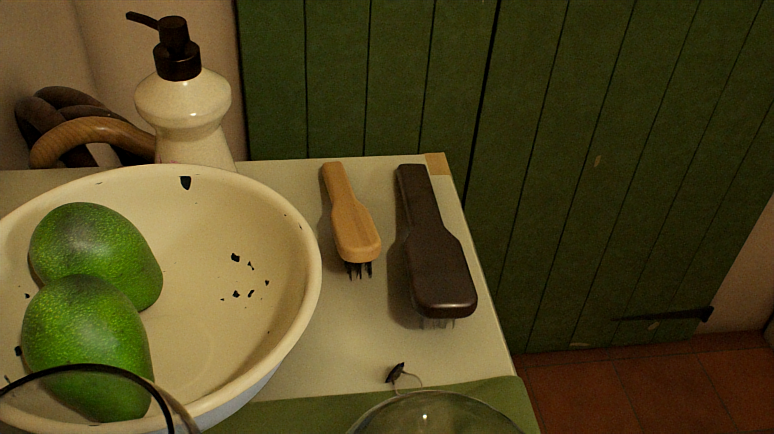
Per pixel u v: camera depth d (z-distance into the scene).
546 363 1.537
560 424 1.427
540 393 1.479
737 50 1.065
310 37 0.950
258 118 1.026
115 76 0.977
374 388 0.469
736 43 1.056
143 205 0.510
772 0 1.013
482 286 0.543
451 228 0.589
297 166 0.638
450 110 1.065
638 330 1.534
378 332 0.504
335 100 1.024
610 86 1.077
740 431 1.440
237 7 0.908
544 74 1.045
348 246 0.503
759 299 1.565
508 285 1.367
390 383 0.473
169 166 0.501
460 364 0.488
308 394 0.462
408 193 0.584
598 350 1.572
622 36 1.019
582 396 1.479
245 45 0.945
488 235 1.263
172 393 0.453
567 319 1.470
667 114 1.131
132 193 0.503
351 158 0.652
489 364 0.489
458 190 1.179
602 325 1.502
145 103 0.481
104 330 0.400
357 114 1.046
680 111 1.130
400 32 0.964
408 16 0.950
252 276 0.510
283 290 0.485
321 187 0.618
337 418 0.449
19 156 0.682
